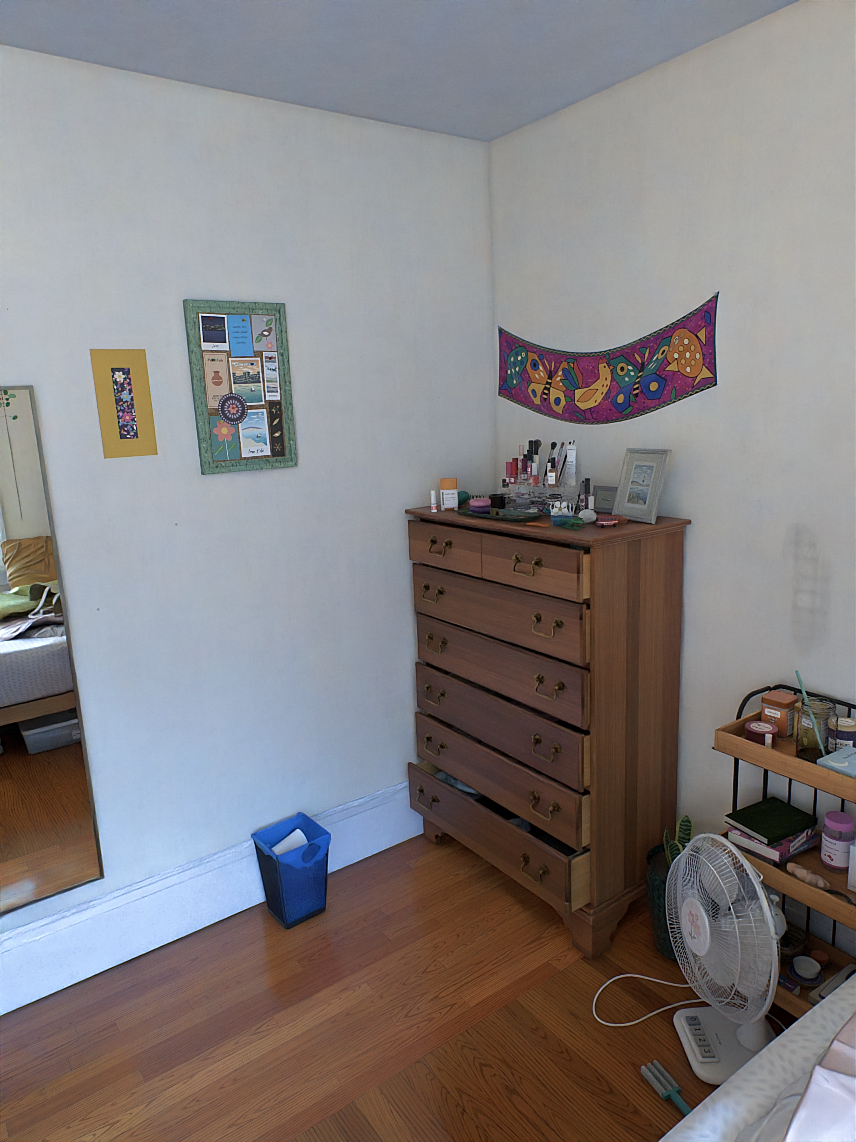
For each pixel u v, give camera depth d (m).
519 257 2.935
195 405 2.463
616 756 2.458
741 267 2.230
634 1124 1.958
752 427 2.279
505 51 2.202
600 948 2.536
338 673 2.938
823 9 1.958
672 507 2.550
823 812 2.292
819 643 2.218
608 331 2.649
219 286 2.466
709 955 1.980
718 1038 2.160
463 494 2.980
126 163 2.262
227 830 2.767
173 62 2.187
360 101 2.517
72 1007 2.421
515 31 2.085
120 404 2.346
